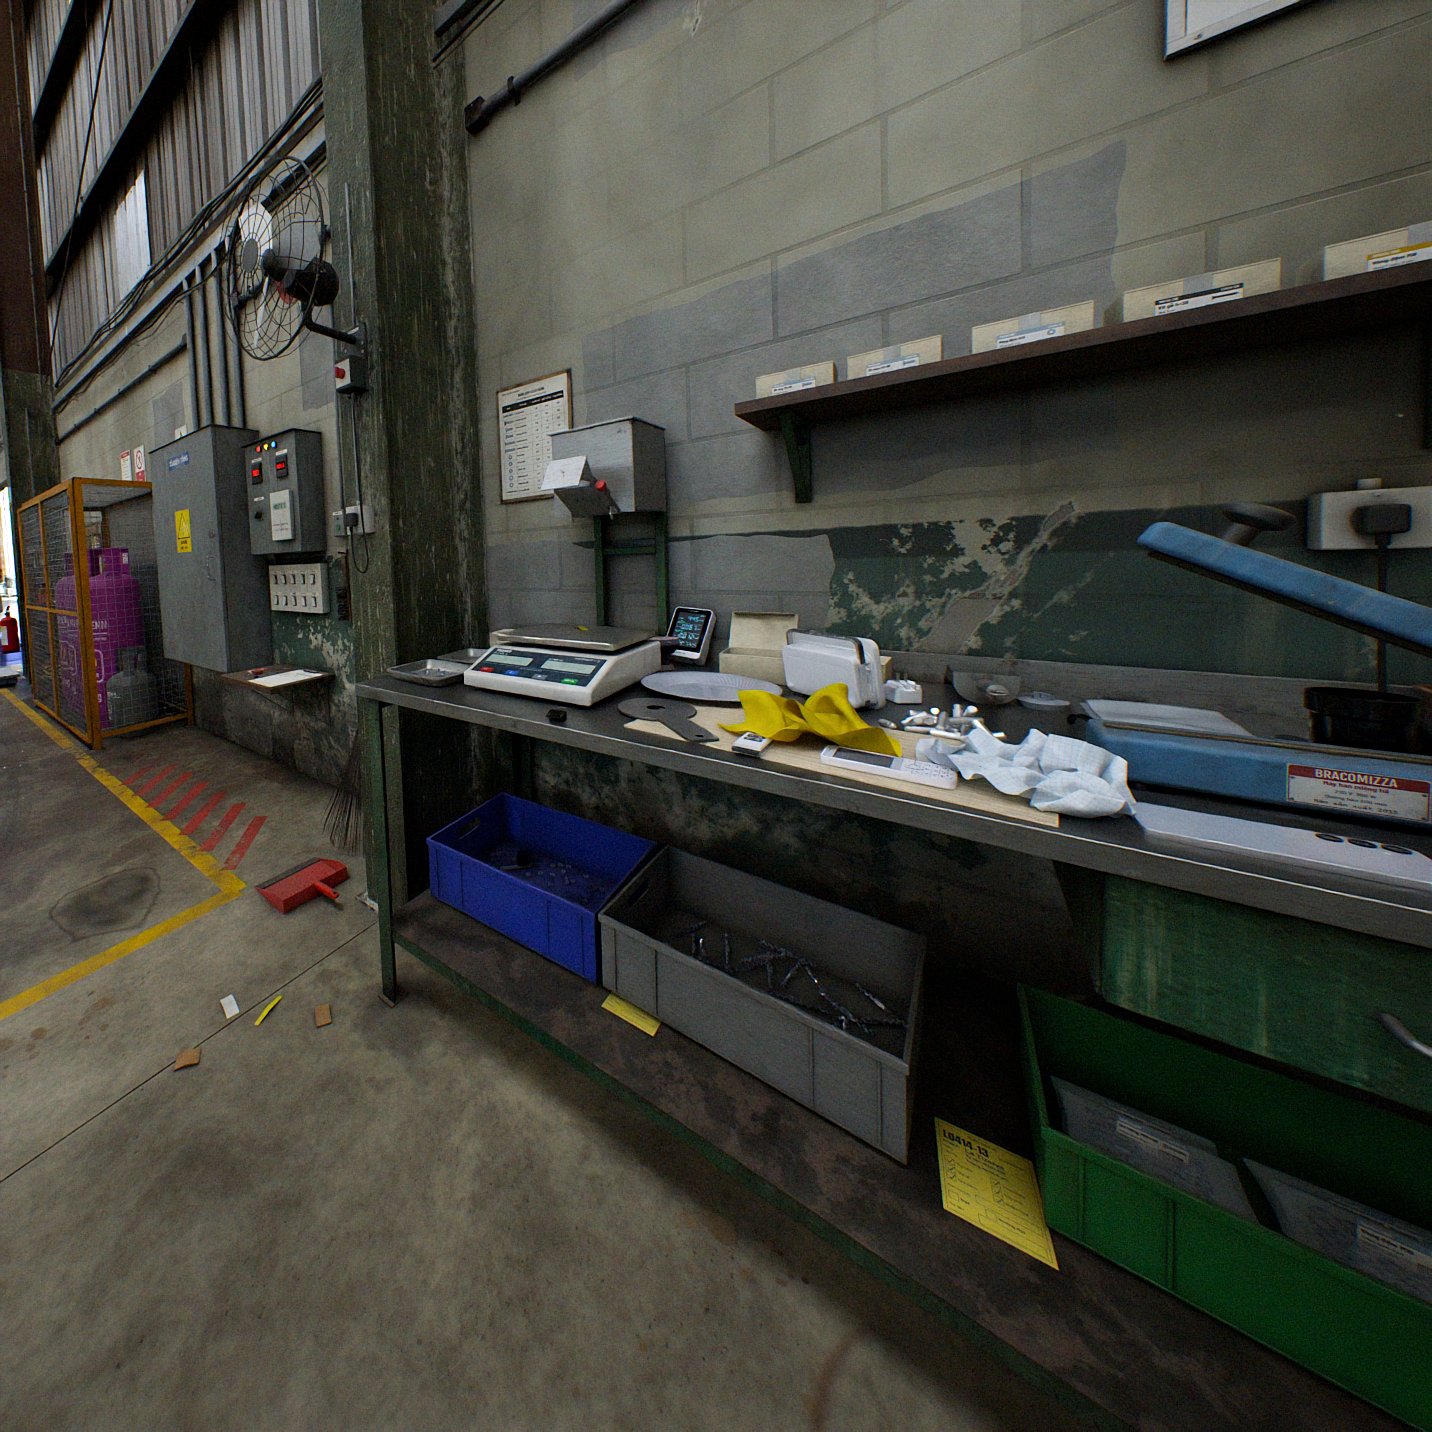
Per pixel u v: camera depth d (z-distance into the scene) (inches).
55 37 216.66
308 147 93.49
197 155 139.43
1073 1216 26.72
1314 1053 18.09
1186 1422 21.53
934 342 37.30
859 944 42.08
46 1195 37.97
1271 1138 29.40
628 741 33.34
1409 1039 16.31
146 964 59.71
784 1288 31.49
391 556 61.66
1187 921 19.71
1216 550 22.83
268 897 69.91
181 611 124.11
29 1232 35.88
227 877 75.60
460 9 69.69
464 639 76.80
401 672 51.81
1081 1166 26.35
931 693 40.27
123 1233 35.58
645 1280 32.12
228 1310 31.67
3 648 221.38
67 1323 31.44
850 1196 29.41
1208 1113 30.79
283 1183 38.02
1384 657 29.20
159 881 75.43
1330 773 20.88
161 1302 32.15
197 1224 35.88
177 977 57.60
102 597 147.71
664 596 56.40
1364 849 18.73
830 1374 28.18
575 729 35.98
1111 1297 25.11
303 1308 31.61
